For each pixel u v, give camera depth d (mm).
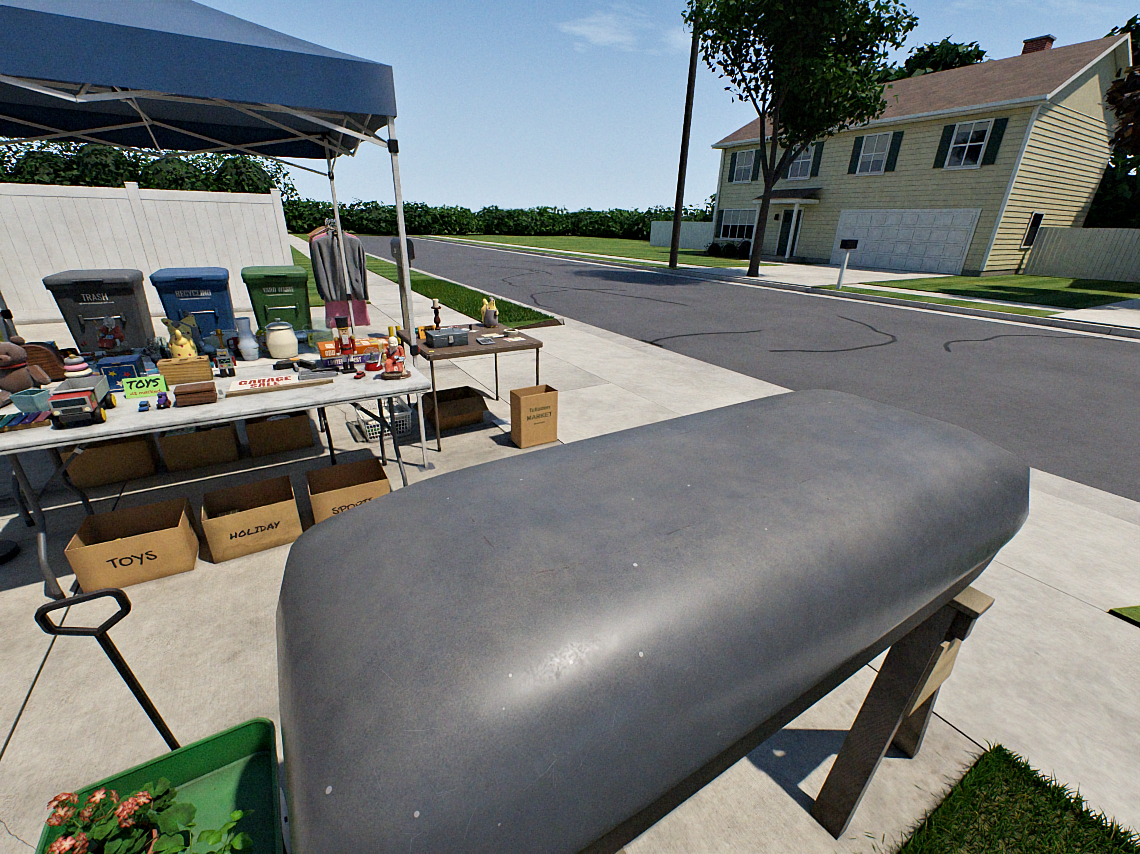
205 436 3121
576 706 533
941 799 1411
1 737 1517
